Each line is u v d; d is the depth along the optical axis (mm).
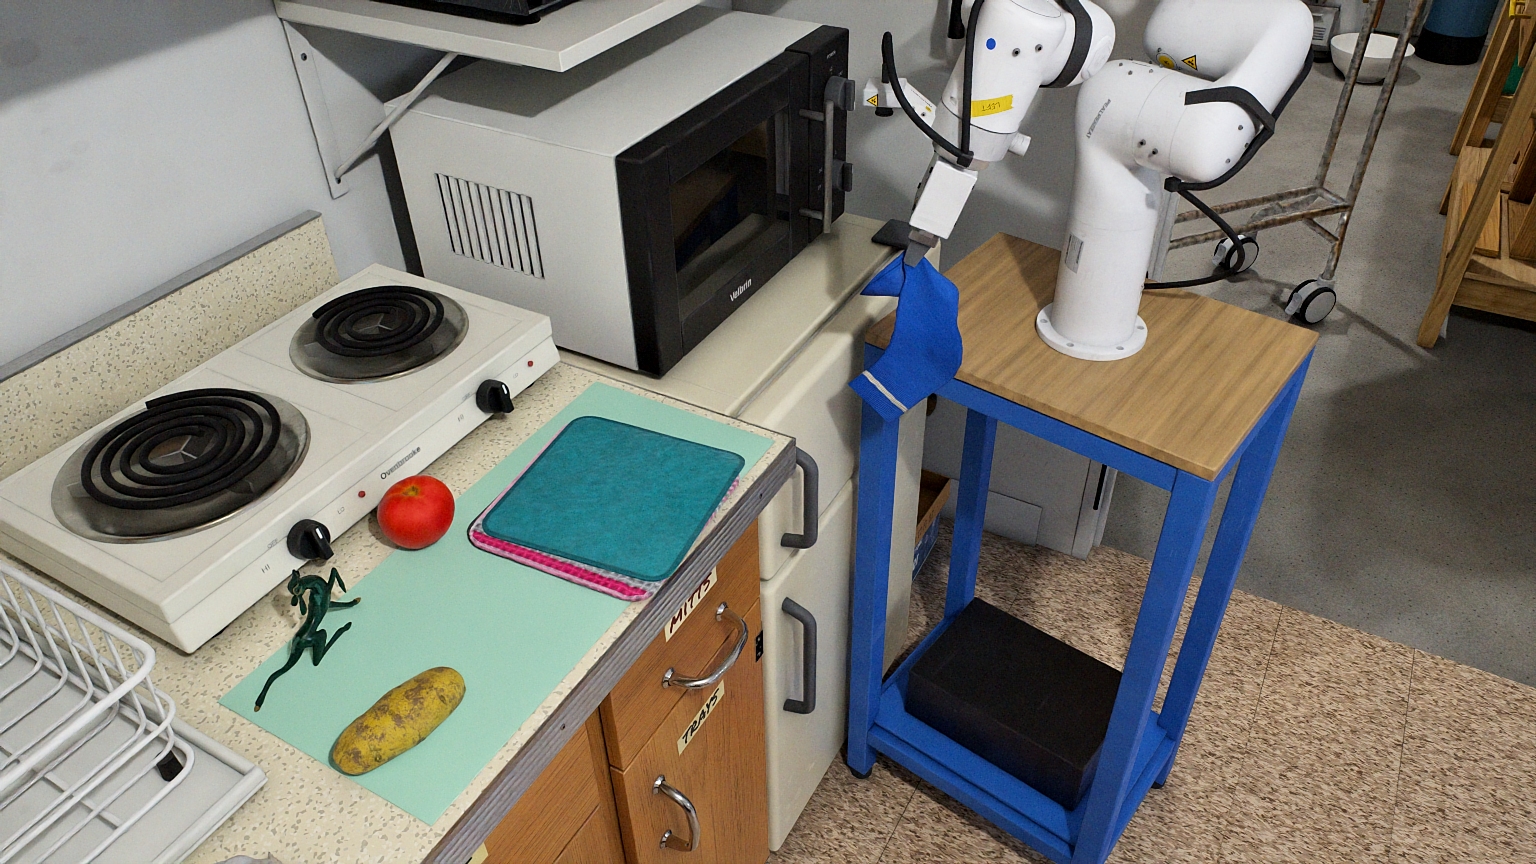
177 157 1100
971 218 1913
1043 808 1589
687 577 938
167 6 1047
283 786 761
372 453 953
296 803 750
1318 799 1760
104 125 1027
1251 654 2002
